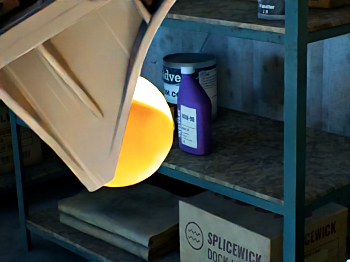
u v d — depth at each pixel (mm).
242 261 2011
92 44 300
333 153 2090
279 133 2274
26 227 2687
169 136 348
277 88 2683
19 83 302
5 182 3034
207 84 2381
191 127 2094
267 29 1707
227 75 2849
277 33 1685
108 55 303
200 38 2900
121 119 316
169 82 2390
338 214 2072
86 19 294
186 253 2207
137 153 335
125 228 2389
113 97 312
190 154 2121
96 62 304
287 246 1800
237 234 2008
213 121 2412
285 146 1735
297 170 1733
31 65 299
